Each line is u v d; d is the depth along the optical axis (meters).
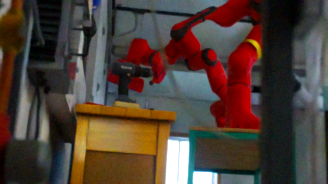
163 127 2.090
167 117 2.074
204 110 9.959
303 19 0.747
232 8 2.494
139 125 2.086
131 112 2.063
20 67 1.182
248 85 2.392
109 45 6.498
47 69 1.455
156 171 2.039
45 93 1.620
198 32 6.823
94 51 3.352
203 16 2.470
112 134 2.064
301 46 7.073
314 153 1.159
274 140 0.713
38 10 1.480
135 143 2.064
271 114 0.723
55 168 2.433
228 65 2.352
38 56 1.433
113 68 2.196
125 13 6.389
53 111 2.048
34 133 1.689
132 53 2.752
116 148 2.051
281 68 0.744
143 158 2.055
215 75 3.089
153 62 2.449
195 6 6.082
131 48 2.759
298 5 0.755
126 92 2.194
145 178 2.035
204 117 9.921
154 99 9.915
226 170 3.192
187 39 2.470
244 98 2.331
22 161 0.881
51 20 1.476
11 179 0.892
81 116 2.067
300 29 0.779
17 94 1.166
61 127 2.342
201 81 8.868
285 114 0.725
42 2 1.488
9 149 0.887
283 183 0.698
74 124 2.256
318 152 1.160
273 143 0.712
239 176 9.680
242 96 2.331
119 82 2.203
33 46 1.431
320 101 1.191
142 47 2.761
